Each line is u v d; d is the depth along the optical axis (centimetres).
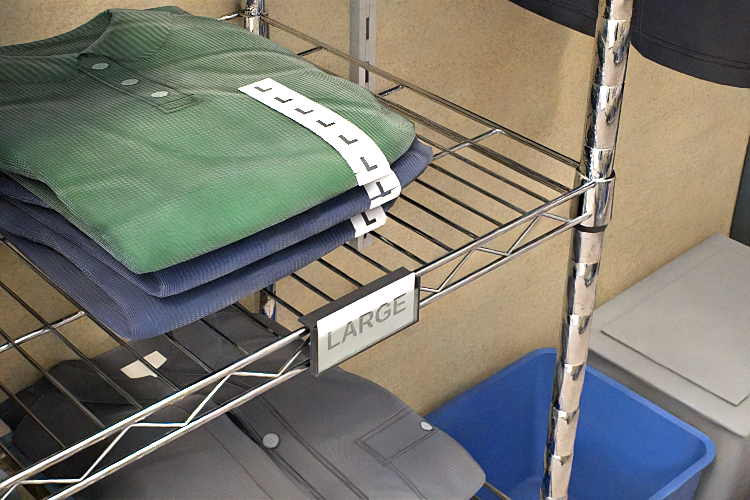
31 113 84.0
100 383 113.7
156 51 93.9
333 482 102.9
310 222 78.2
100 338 125.1
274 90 86.3
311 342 75.3
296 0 124.2
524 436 186.7
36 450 107.6
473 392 173.2
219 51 93.7
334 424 107.5
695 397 171.7
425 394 171.3
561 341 100.5
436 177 152.3
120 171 76.7
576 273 96.2
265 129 81.8
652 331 183.9
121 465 68.8
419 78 142.2
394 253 152.9
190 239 72.3
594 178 91.3
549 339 188.8
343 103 84.9
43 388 113.9
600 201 92.0
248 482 102.2
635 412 173.0
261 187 75.8
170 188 75.1
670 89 182.3
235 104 84.7
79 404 68.7
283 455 105.1
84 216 73.2
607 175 91.4
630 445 175.8
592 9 113.0
